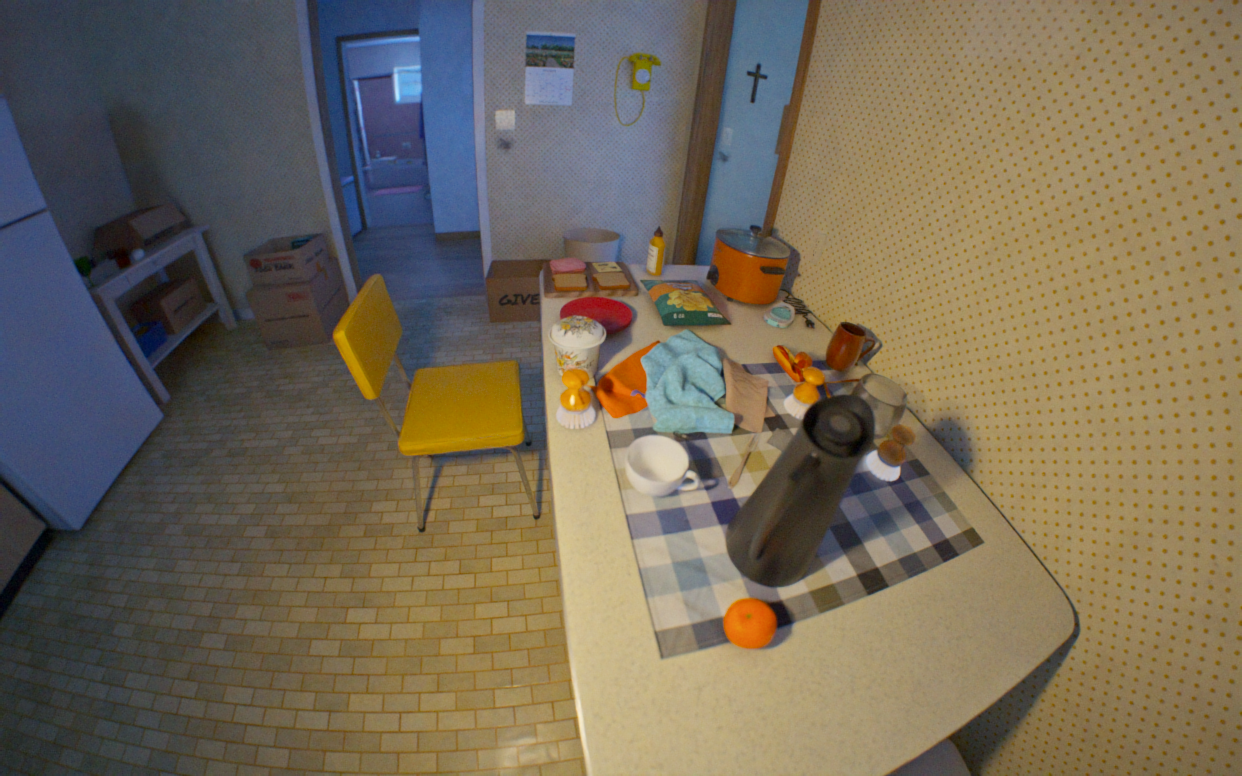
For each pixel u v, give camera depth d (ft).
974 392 2.498
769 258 3.872
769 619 1.497
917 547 1.975
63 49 2.572
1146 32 0.944
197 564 3.207
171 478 3.959
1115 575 1.429
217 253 6.441
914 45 2.441
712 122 7.060
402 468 4.967
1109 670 1.334
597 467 2.300
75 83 3.031
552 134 7.181
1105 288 1.526
